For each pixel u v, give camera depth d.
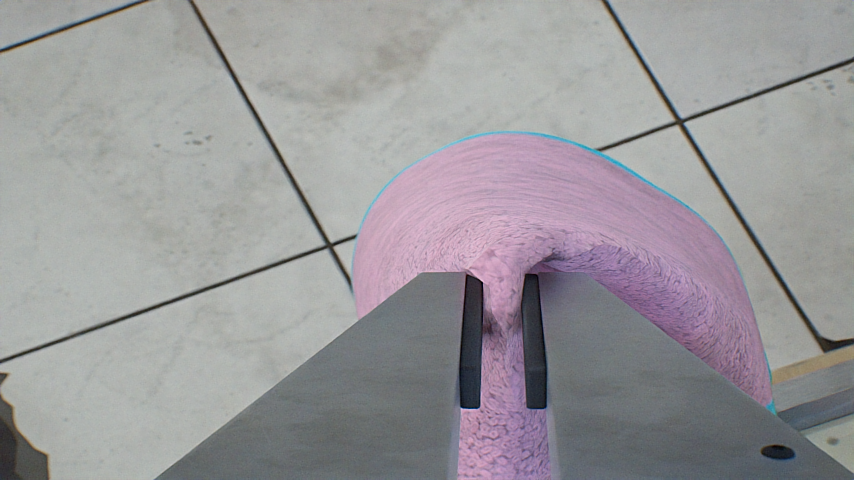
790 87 1.209
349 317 1.218
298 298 1.225
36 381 1.238
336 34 1.259
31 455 1.233
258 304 1.228
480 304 0.157
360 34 1.257
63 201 1.261
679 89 1.219
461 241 0.178
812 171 1.196
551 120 1.226
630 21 1.233
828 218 1.188
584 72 1.230
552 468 0.126
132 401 1.226
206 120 1.259
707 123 1.212
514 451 0.163
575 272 0.167
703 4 1.228
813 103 1.205
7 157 1.273
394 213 0.331
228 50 1.267
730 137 1.208
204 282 1.236
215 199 1.247
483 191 0.266
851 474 0.108
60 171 1.266
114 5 1.285
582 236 0.172
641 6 1.234
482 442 0.163
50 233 1.258
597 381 0.129
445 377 0.131
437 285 0.163
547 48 1.237
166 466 1.214
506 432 0.162
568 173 0.347
